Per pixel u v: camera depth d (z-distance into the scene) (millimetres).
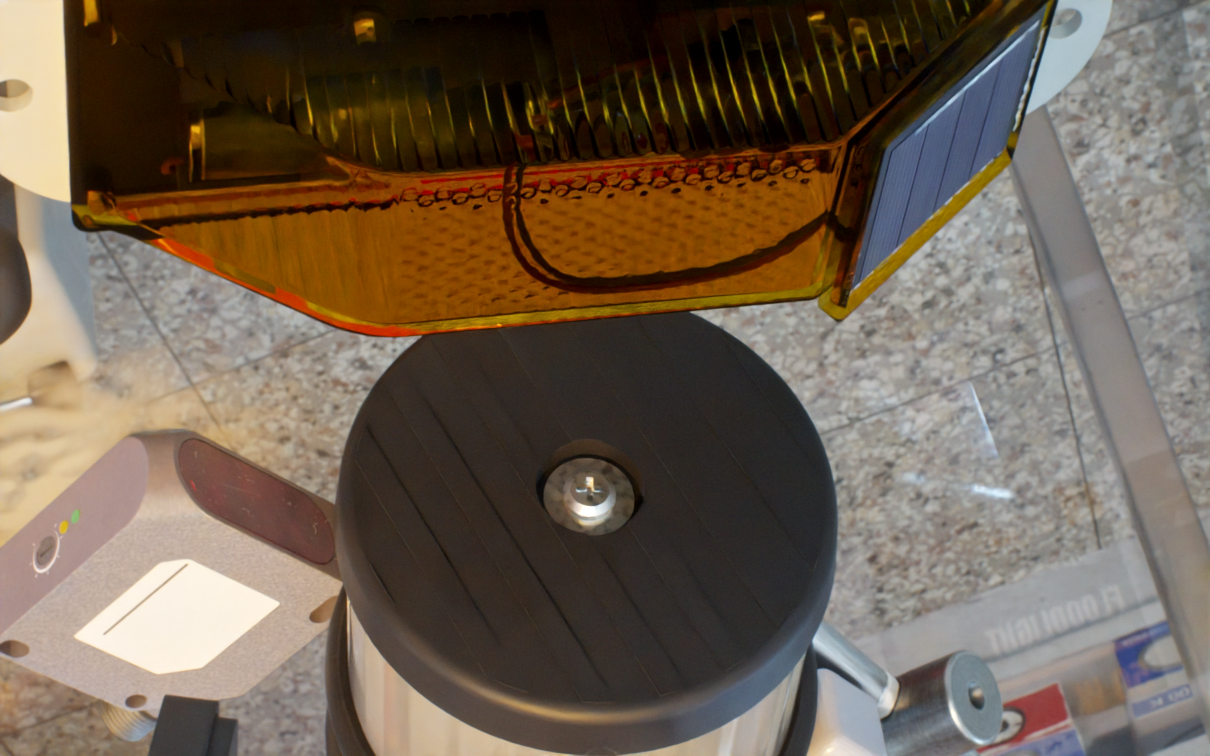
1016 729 2311
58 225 708
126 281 1883
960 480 2257
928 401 2170
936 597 2376
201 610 501
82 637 499
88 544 485
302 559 497
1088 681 2335
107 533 482
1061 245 805
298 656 2243
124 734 530
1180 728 2335
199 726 255
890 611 2376
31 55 416
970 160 449
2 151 429
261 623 507
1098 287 794
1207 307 2158
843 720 530
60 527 492
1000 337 2130
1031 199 816
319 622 511
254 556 492
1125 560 2362
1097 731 2400
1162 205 2055
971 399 2180
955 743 544
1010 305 2104
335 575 503
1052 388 2192
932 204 446
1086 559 2373
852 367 2119
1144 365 776
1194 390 2235
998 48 431
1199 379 2225
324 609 512
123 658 507
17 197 694
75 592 489
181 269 1886
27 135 427
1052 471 2275
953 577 2359
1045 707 2313
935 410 2181
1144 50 1926
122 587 491
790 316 2059
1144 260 2098
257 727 2305
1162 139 2000
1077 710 2366
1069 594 2361
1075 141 823
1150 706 2296
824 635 540
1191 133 2002
